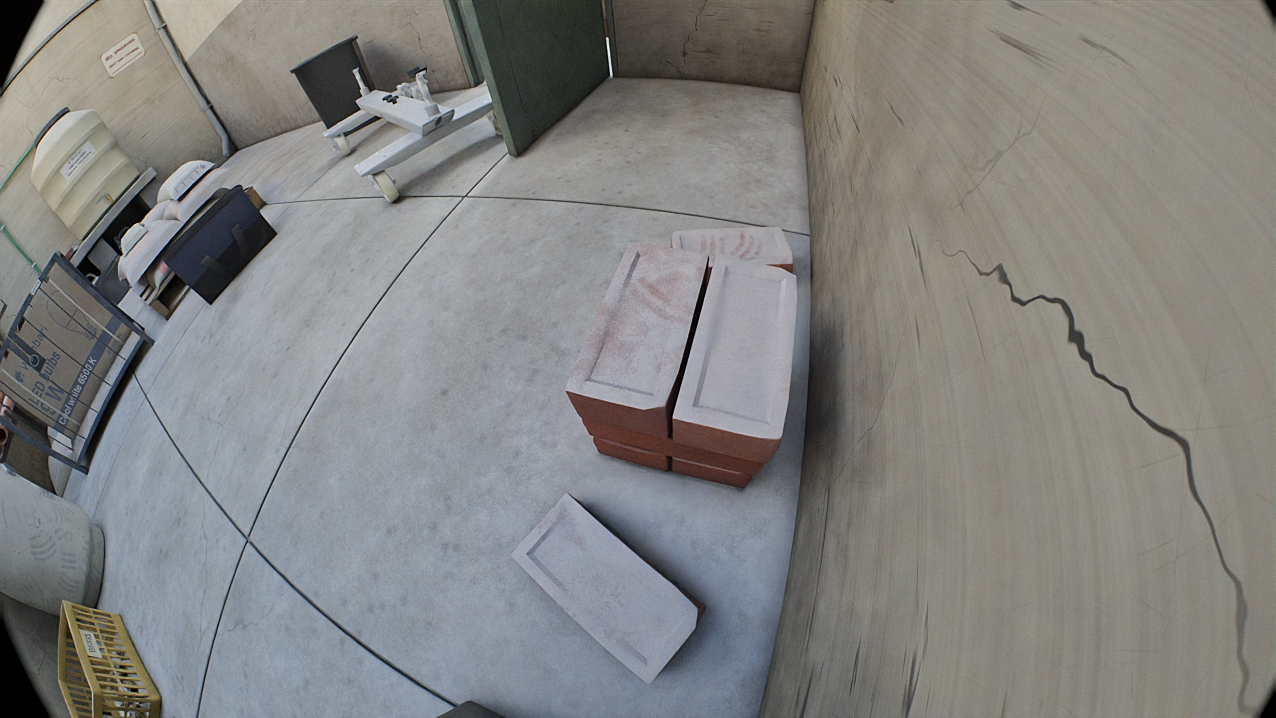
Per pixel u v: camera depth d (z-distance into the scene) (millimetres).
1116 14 53
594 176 1004
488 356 682
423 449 582
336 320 766
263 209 1242
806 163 998
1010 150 153
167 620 325
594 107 1311
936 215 249
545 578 408
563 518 453
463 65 1565
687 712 367
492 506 529
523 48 925
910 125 300
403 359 689
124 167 1015
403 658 394
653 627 378
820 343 579
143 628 288
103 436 568
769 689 357
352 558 472
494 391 640
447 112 966
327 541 484
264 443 585
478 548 493
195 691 262
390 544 490
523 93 1010
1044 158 125
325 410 628
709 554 484
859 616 237
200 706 248
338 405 634
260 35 1305
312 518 504
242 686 307
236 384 676
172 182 840
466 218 939
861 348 391
